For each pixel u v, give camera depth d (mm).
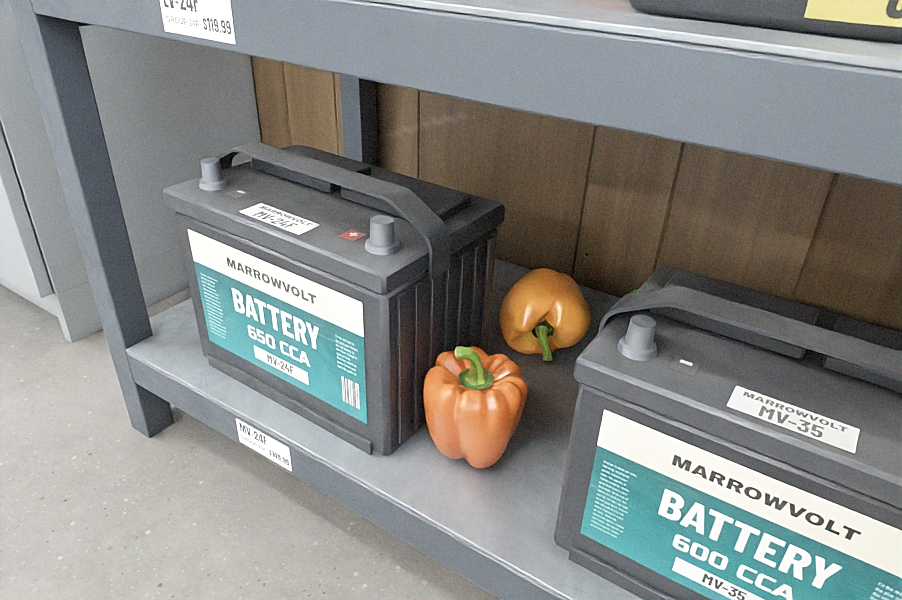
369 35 362
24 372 876
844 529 365
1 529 662
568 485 471
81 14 500
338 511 695
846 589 380
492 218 584
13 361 896
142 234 975
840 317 467
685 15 303
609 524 464
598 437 436
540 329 693
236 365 664
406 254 505
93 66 839
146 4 453
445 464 579
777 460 373
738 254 745
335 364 563
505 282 862
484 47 326
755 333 429
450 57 339
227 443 776
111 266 665
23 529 662
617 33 290
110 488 712
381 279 479
